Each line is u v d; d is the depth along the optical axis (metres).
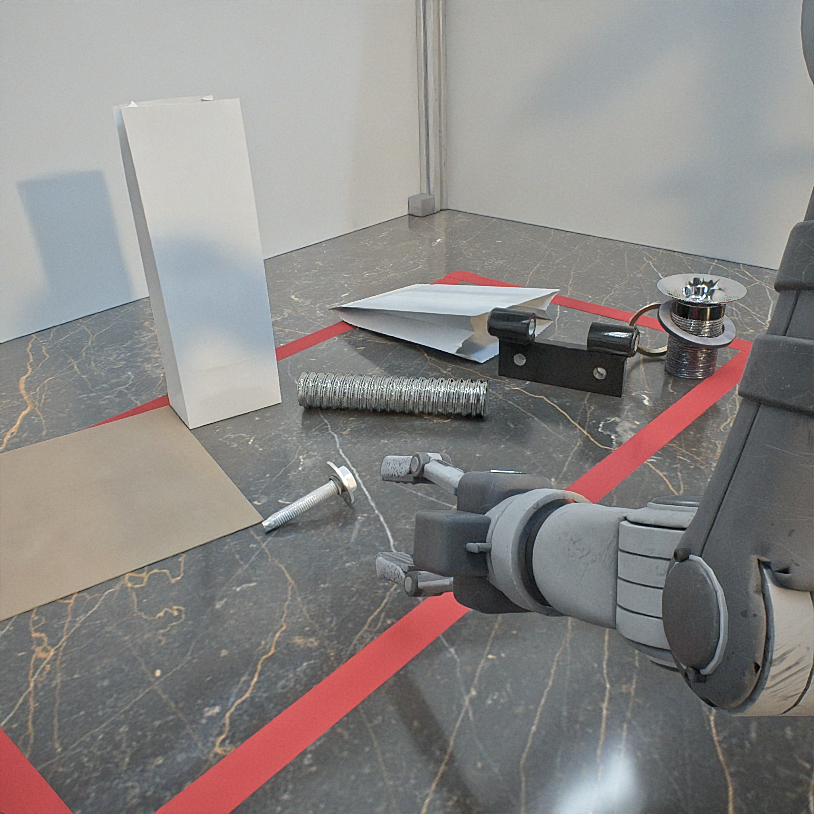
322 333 0.806
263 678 0.406
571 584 0.258
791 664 0.166
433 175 1.184
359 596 0.458
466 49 1.101
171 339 0.639
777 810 0.333
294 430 0.632
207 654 0.422
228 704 0.392
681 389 0.671
